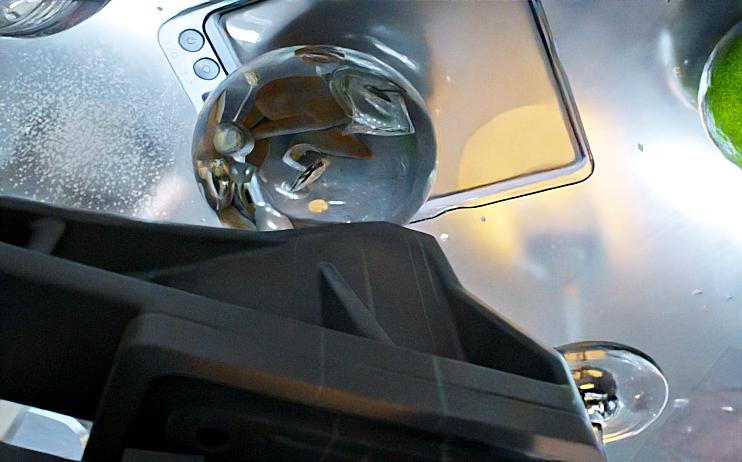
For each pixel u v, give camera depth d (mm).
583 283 332
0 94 313
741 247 315
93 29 294
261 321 80
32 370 81
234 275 119
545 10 273
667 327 339
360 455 80
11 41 300
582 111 292
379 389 77
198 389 77
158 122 313
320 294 122
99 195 334
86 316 77
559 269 329
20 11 254
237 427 77
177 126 313
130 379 74
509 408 82
